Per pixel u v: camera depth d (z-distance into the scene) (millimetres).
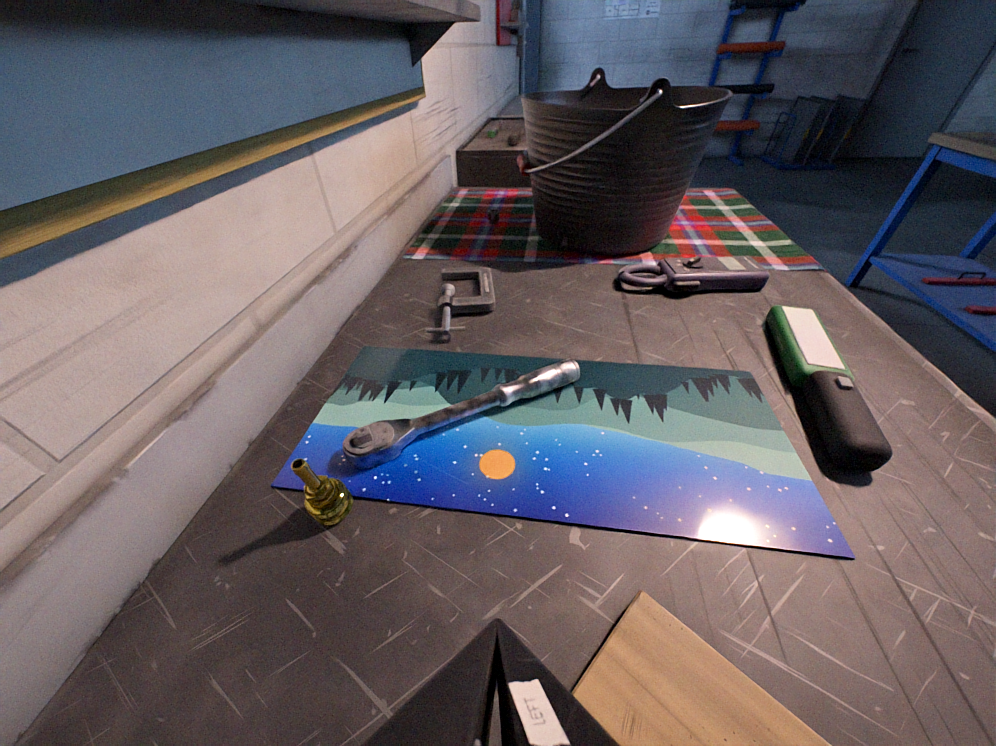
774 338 474
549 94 722
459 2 532
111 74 231
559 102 742
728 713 205
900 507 308
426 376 448
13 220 195
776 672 231
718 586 269
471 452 362
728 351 469
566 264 669
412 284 632
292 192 435
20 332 218
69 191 217
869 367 437
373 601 269
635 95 740
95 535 250
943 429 366
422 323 541
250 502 332
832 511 308
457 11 525
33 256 221
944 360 1801
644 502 316
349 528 311
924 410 385
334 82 458
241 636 255
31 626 221
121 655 250
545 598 267
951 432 363
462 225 832
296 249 449
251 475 354
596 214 623
